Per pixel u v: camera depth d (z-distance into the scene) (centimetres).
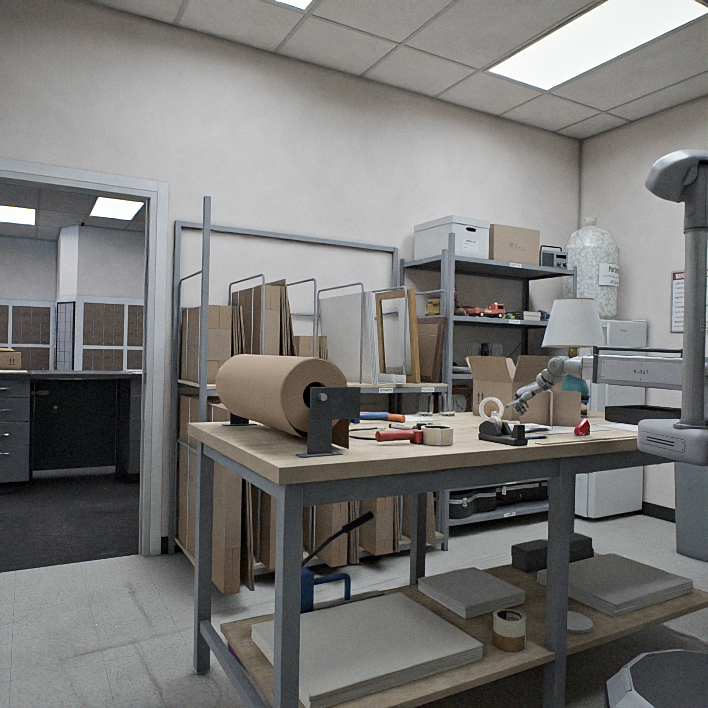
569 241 449.0
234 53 351.0
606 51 350.9
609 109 434.2
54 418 524.9
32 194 716.8
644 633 249.3
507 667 178.7
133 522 393.2
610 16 314.1
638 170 450.5
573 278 423.5
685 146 417.8
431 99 422.0
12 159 295.6
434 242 389.8
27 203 763.0
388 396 407.1
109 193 321.8
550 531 191.1
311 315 375.2
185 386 336.6
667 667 174.1
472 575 241.7
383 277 404.0
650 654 181.8
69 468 531.3
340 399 158.5
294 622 143.1
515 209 462.8
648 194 442.8
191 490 308.5
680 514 351.7
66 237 907.1
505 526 403.9
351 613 204.1
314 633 188.9
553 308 287.0
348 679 162.5
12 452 455.7
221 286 349.1
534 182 472.6
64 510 417.2
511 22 323.6
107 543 349.6
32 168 299.4
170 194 334.0
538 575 247.0
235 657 222.5
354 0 306.8
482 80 393.9
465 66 374.6
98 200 739.3
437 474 165.0
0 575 295.9
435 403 383.7
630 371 180.4
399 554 343.2
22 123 297.5
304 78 373.5
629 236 456.5
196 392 342.6
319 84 378.7
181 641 234.4
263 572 295.3
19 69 296.4
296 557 143.2
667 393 426.8
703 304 150.1
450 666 177.2
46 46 302.2
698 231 150.1
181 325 338.0
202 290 278.7
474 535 382.4
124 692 198.2
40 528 374.5
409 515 340.2
